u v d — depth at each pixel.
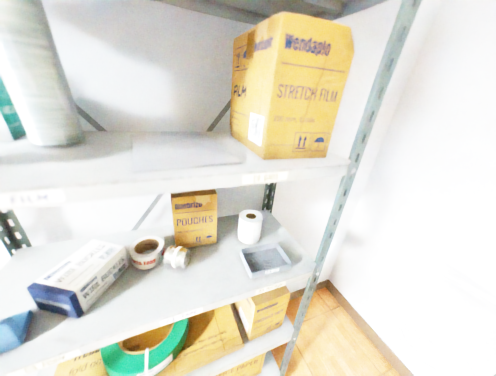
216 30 0.631
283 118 0.447
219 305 0.570
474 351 0.917
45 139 0.421
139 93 0.629
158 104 0.661
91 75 0.570
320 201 1.193
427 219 1.006
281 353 1.257
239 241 0.782
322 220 1.284
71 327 0.474
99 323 0.484
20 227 0.645
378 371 1.226
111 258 0.558
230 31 0.646
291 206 1.117
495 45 0.775
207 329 0.826
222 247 0.745
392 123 1.106
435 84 0.931
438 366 1.047
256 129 0.495
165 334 0.799
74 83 0.565
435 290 1.012
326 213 1.267
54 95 0.404
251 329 0.793
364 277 1.366
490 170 0.810
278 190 1.028
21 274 0.587
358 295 1.426
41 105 0.397
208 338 0.797
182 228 0.686
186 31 0.605
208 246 0.744
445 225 0.947
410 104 1.022
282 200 1.071
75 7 0.508
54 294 0.459
